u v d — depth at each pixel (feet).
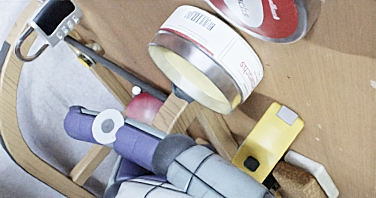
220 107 1.250
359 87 0.904
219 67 1.054
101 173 3.333
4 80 2.148
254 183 0.576
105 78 2.647
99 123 0.692
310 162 1.483
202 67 1.043
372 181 1.283
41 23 1.799
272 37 0.885
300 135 1.378
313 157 1.467
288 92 1.170
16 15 2.294
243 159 1.281
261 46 1.055
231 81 1.074
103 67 2.597
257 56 1.098
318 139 1.302
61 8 1.835
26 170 2.526
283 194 2.264
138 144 0.652
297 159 1.516
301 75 1.039
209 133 1.843
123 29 1.727
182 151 0.623
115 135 0.673
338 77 0.929
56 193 3.077
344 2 0.716
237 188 0.560
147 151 0.644
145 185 0.599
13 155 2.391
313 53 0.919
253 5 0.831
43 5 1.795
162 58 1.267
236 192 0.556
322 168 1.456
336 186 1.557
